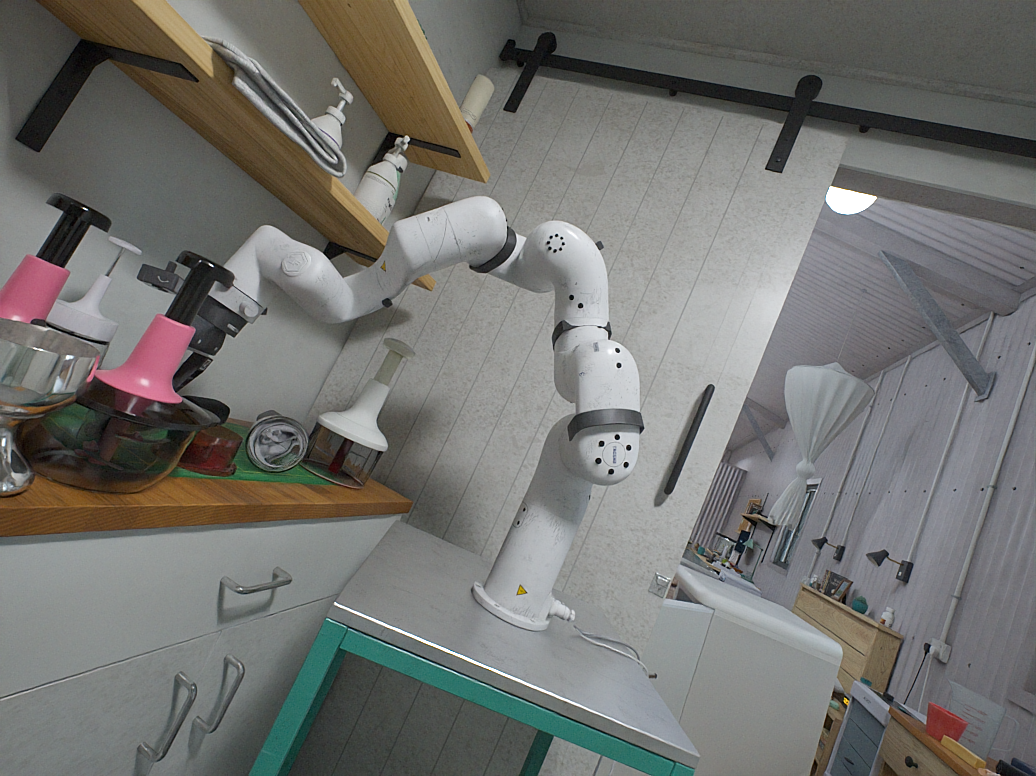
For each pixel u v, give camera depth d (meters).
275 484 0.748
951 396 3.107
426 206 1.340
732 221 1.126
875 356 4.370
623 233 1.183
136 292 0.800
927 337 3.691
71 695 0.508
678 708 1.721
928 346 3.712
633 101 1.266
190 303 0.515
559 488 0.693
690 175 1.179
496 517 1.088
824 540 3.762
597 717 0.512
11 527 0.395
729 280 1.095
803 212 1.093
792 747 1.712
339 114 0.897
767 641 1.774
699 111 1.215
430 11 1.137
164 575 0.556
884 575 3.022
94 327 0.632
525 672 0.528
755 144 1.159
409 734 1.021
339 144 0.903
